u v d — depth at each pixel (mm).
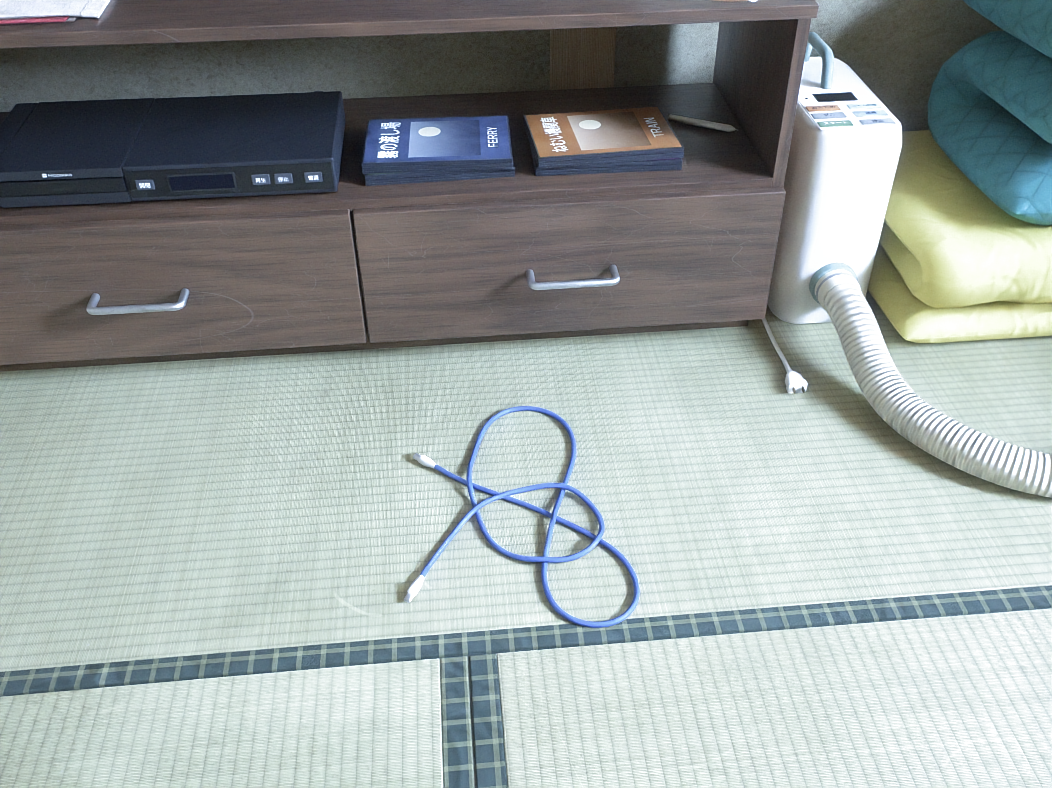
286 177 1238
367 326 1356
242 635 1056
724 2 1153
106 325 1314
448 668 1022
